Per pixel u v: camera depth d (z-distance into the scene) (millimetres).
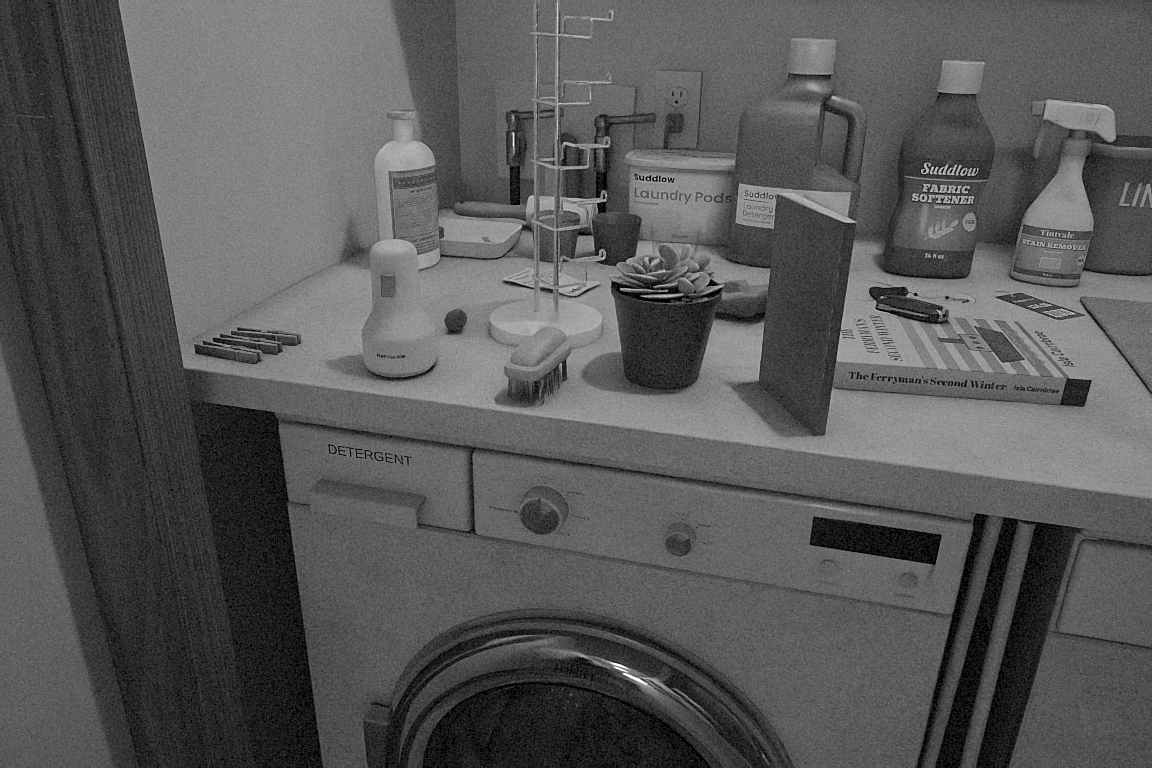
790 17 1308
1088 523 658
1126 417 763
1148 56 1212
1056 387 777
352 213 1185
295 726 1202
